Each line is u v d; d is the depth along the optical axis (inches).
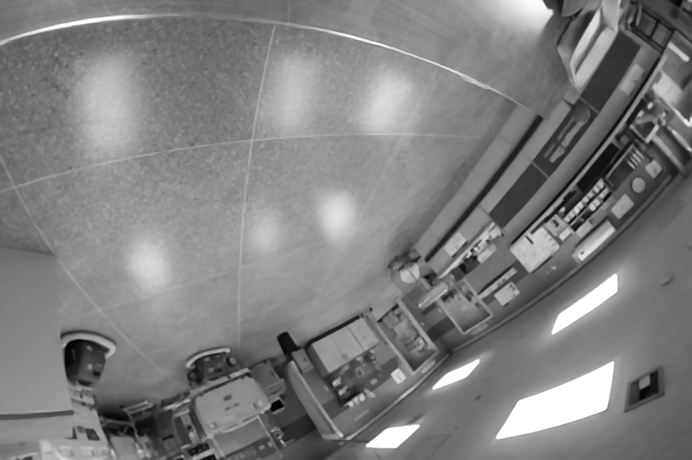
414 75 56.77
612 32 14.00
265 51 35.48
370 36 7.07
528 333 160.81
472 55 10.06
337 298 165.35
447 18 7.74
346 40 41.15
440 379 230.61
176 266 59.97
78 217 33.96
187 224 52.79
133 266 50.62
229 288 82.81
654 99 51.85
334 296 157.96
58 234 32.58
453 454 85.77
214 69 33.16
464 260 149.65
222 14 4.54
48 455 36.05
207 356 113.39
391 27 7.12
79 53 19.03
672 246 64.45
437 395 187.83
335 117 54.76
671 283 52.22
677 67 106.80
